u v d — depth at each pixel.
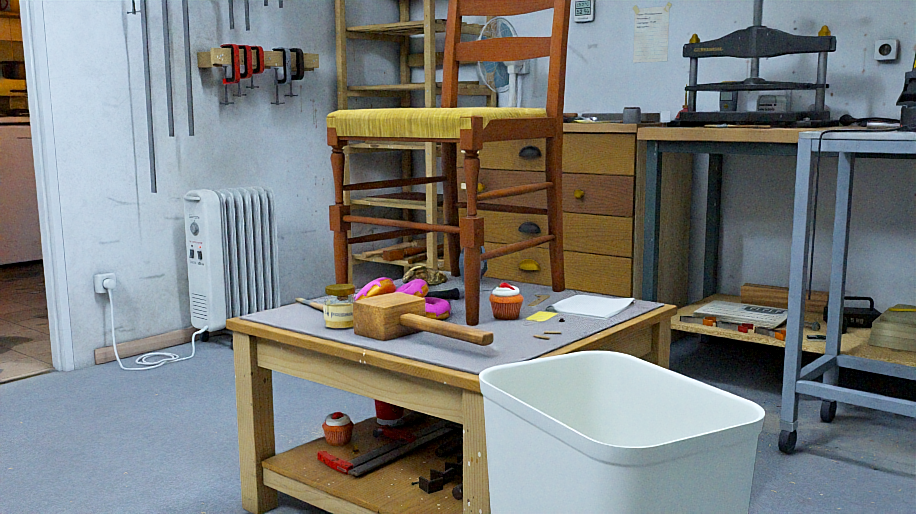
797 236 2.188
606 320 1.858
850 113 2.979
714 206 3.263
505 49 2.153
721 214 3.322
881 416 2.561
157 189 3.256
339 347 1.686
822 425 2.492
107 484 2.129
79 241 3.038
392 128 1.873
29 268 5.072
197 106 3.353
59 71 2.920
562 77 2.042
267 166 3.650
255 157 3.596
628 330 1.836
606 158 3.037
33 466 2.240
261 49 3.382
